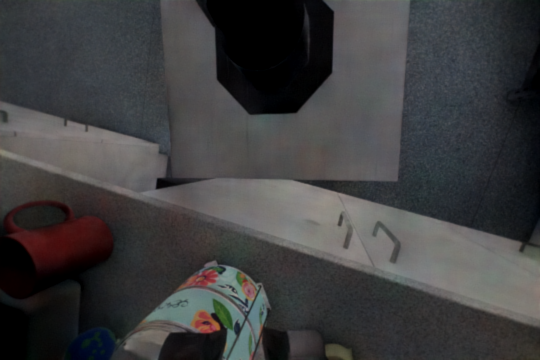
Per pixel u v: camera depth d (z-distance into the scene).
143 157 1.141
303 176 0.373
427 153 1.055
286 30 0.272
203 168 0.407
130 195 0.334
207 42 0.375
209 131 0.395
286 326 0.308
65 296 0.334
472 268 0.438
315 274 0.289
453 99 1.006
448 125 1.023
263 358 0.322
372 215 0.720
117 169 1.010
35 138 0.698
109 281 0.360
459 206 1.058
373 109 0.338
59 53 1.385
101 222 0.340
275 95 0.356
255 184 0.751
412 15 0.995
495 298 0.327
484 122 0.994
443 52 0.990
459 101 1.003
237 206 0.459
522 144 0.977
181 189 0.481
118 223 0.341
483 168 1.018
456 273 0.389
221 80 0.370
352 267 0.280
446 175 1.052
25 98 1.484
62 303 0.332
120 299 0.361
